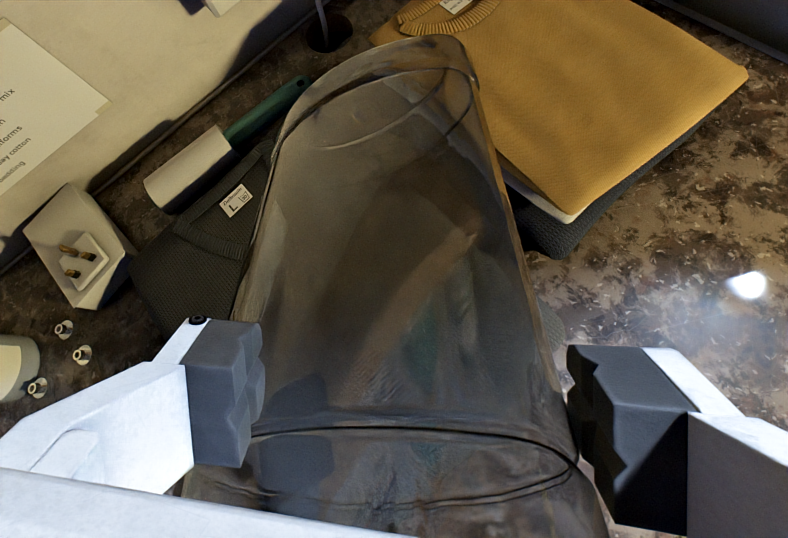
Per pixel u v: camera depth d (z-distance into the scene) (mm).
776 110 395
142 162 580
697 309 353
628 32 375
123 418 69
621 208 398
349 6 589
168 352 81
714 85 336
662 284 366
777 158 380
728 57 425
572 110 359
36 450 60
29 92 440
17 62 414
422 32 427
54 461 58
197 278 440
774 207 366
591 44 379
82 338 499
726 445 56
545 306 350
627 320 363
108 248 487
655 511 62
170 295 443
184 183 498
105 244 490
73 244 496
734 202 376
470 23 416
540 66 383
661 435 61
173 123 588
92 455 59
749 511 54
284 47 592
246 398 84
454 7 430
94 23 435
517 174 357
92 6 423
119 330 490
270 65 586
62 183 541
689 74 343
